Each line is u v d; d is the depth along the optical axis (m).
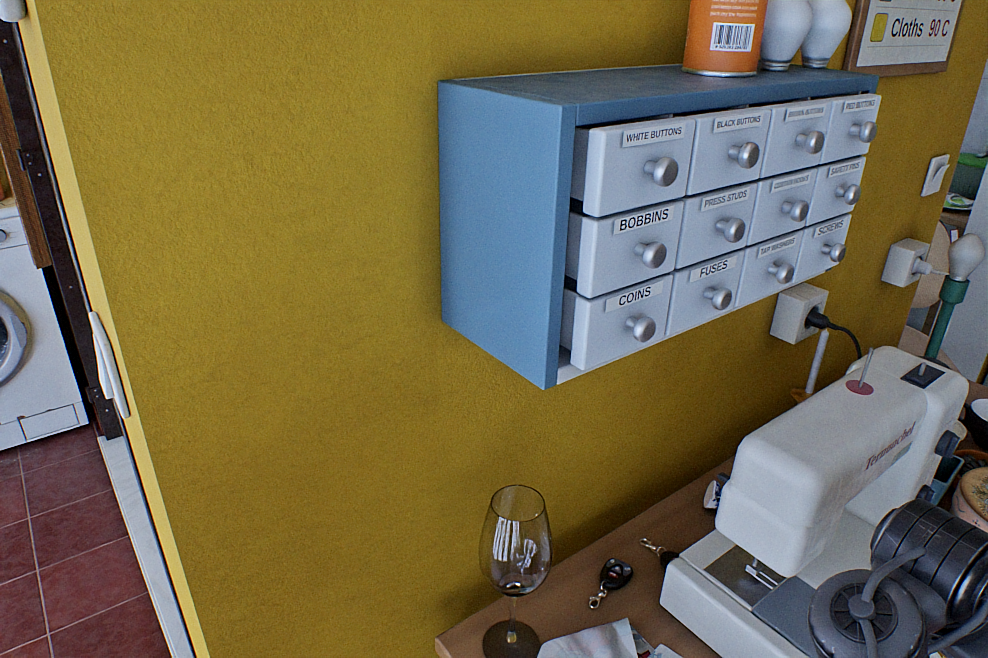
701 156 0.542
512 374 0.776
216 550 0.619
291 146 0.517
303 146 0.523
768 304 1.095
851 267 1.246
